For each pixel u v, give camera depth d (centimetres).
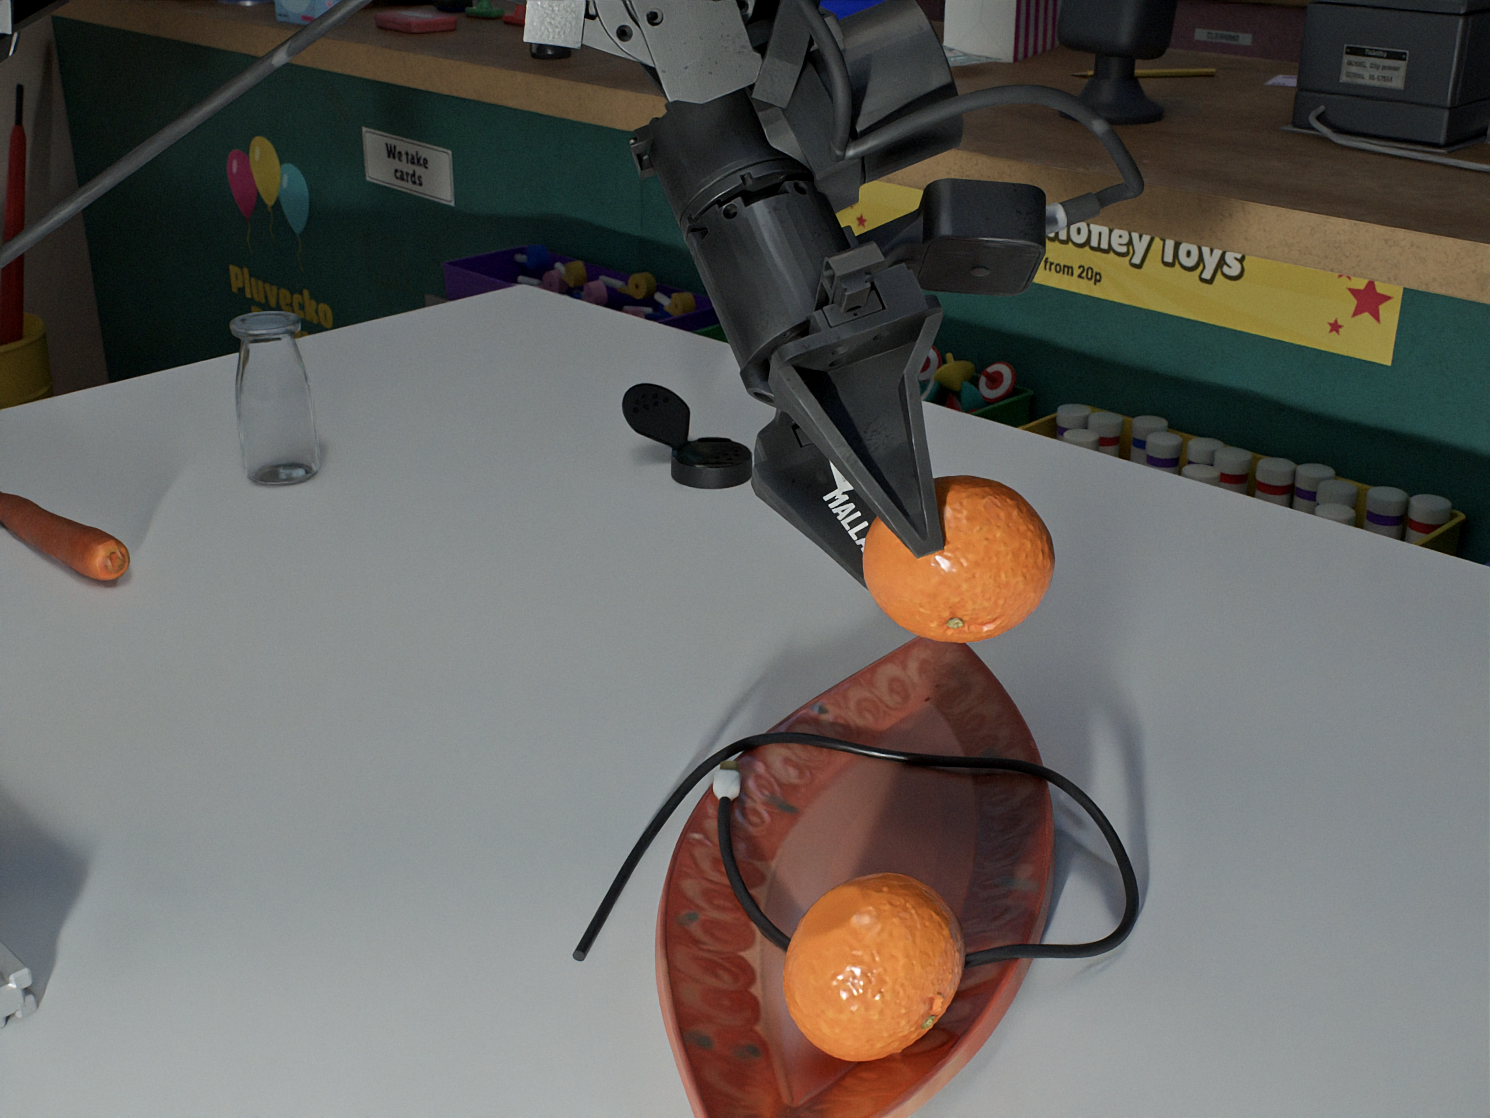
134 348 297.9
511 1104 59.2
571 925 68.5
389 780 78.5
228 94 65.5
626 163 189.7
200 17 219.2
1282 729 82.9
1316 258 117.9
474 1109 59.0
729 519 106.7
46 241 296.6
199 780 78.5
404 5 229.1
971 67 178.5
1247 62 182.1
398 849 73.4
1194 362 144.3
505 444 118.9
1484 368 126.5
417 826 75.1
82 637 91.7
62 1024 63.0
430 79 186.8
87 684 86.9
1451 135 137.0
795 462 67.5
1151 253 144.2
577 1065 61.0
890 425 59.3
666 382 131.4
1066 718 83.9
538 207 203.5
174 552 102.0
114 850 73.3
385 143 223.0
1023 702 85.3
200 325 276.9
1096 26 145.8
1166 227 125.7
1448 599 96.3
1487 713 84.4
